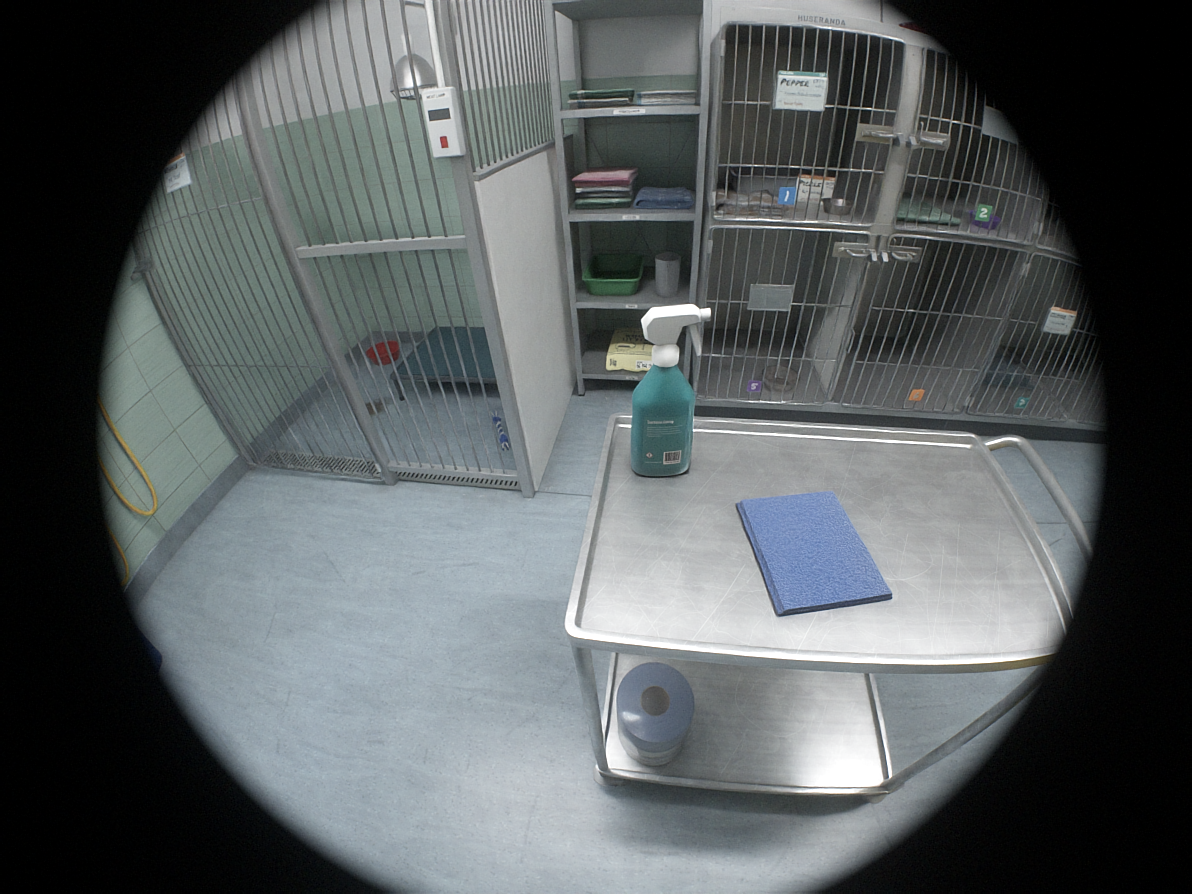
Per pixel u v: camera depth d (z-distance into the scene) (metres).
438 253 2.502
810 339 2.218
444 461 1.987
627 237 2.297
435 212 2.354
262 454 2.083
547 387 1.881
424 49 1.854
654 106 1.500
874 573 0.542
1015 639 0.459
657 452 0.682
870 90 1.420
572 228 2.165
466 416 2.241
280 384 2.183
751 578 0.566
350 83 1.972
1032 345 2.219
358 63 1.909
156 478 1.528
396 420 2.245
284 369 2.202
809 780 0.880
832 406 1.907
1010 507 0.615
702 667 1.106
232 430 1.823
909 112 1.199
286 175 1.124
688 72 1.794
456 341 1.394
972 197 1.679
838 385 2.011
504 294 1.342
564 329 2.124
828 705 1.004
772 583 0.548
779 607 0.525
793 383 1.942
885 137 1.241
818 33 1.214
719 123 1.319
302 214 2.210
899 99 1.174
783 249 2.185
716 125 1.334
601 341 2.523
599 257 2.291
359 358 2.787
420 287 2.655
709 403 1.998
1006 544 0.568
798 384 2.031
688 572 0.578
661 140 1.989
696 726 0.995
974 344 1.716
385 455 1.806
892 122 1.279
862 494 0.665
